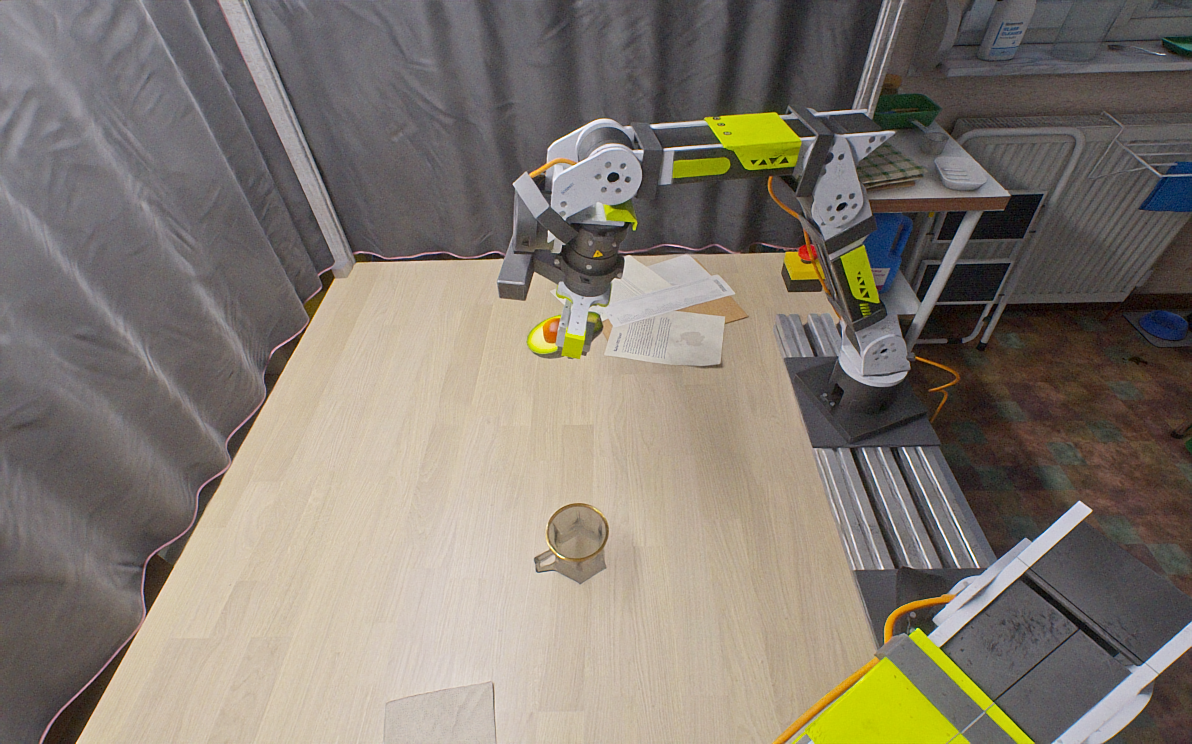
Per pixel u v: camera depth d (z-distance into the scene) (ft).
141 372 2.347
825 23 3.072
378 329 3.575
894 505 2.452
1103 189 5.869
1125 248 6.380
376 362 3.363
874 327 2.370
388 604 2.341
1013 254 6.271
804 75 3.281
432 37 3.072
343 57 3.147
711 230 4.029
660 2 2.986
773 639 2.203
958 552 2.294
